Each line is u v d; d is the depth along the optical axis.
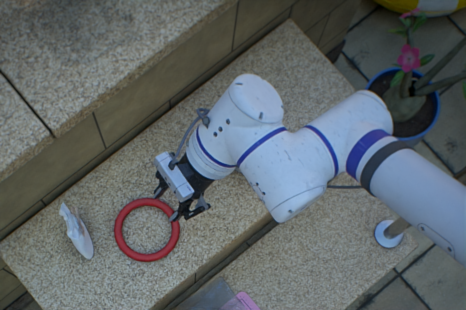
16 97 0.976
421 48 1.855
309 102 1.260
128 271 1.206
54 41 0.991
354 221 1.503
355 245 1.494
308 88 1.264
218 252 1.218
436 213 0.765
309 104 1.259
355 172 0.872
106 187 1.231
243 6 1.116
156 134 1.247
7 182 1.049
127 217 1.222
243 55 1.274
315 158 0.871
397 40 1.858
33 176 1.099
